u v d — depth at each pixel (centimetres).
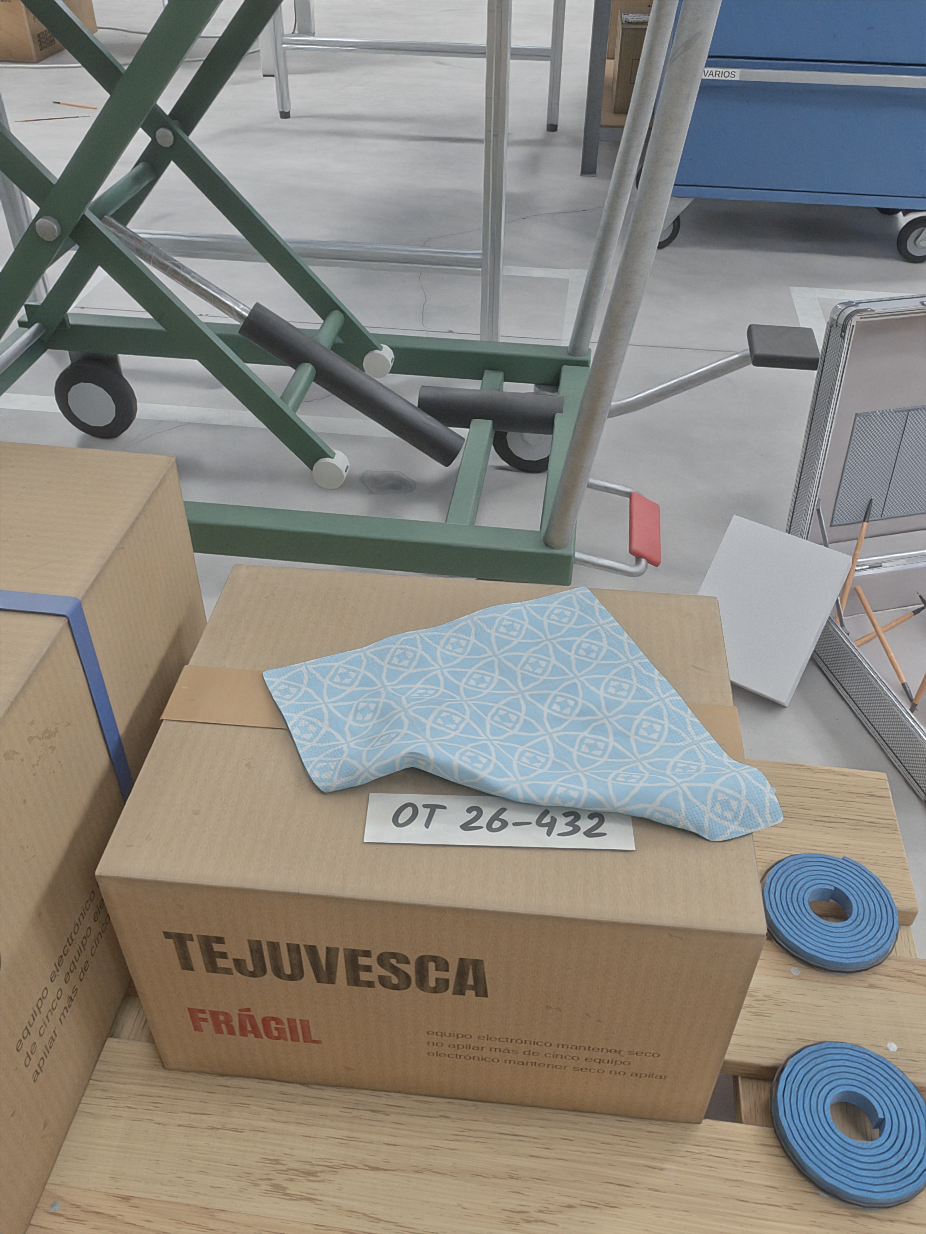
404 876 55.3
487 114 150.9
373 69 357.1
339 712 64.4
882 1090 67.3
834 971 74.7
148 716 72.7
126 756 69.5
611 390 96.2
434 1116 67.1
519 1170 64.6
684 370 182.1
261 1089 68.4
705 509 148.1
